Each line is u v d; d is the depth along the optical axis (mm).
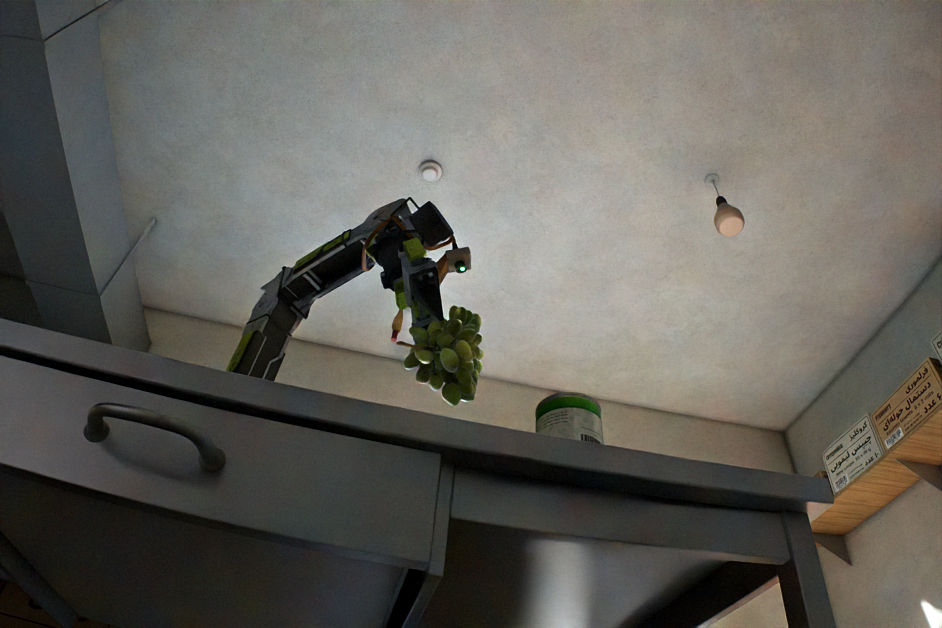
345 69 2373
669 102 2367
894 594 2584
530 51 2272
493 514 483
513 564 650
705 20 2110
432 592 464
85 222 2298
